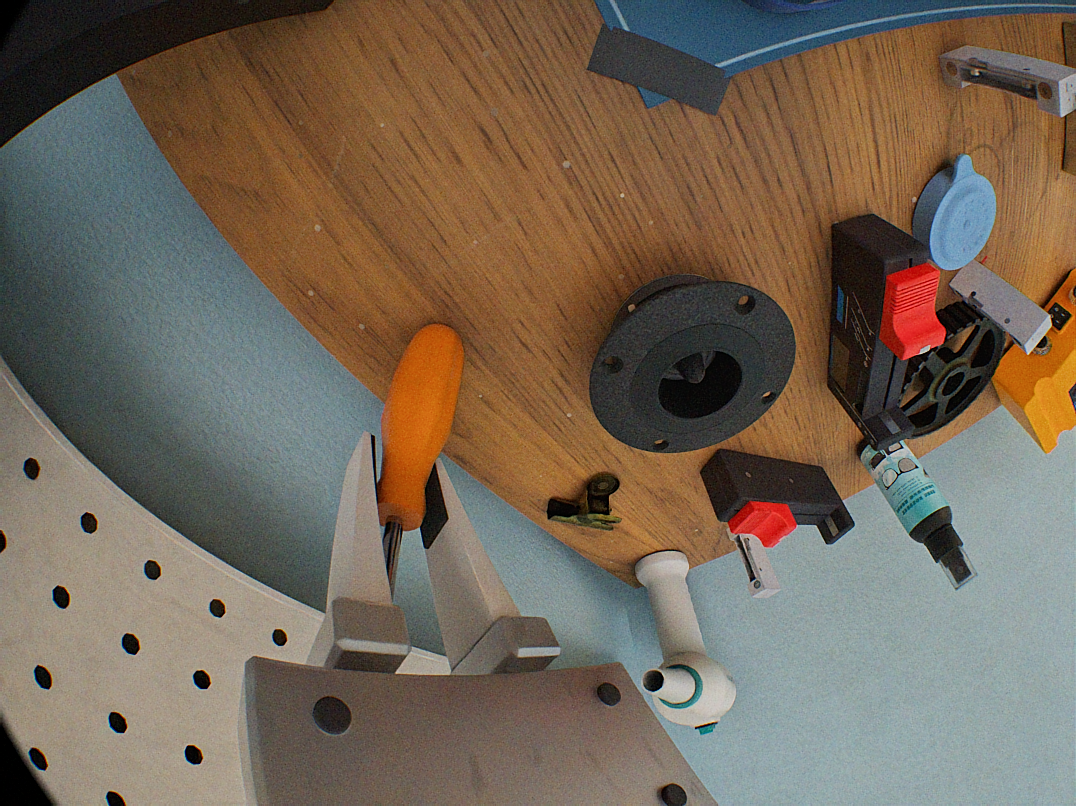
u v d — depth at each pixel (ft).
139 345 0.297
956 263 0.635
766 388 0.626
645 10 0.367
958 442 1.280
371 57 0.337
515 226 0.524
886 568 1.146
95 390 0.217
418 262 0.523
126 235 0.281
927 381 0.859
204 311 0.422
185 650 0.192
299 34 0.284
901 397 0.825
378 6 0.298
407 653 0.202
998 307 0.624
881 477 0.952
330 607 0.193
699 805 0.198
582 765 0.192
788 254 0.631
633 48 0.396
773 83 0.450
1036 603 0.796
